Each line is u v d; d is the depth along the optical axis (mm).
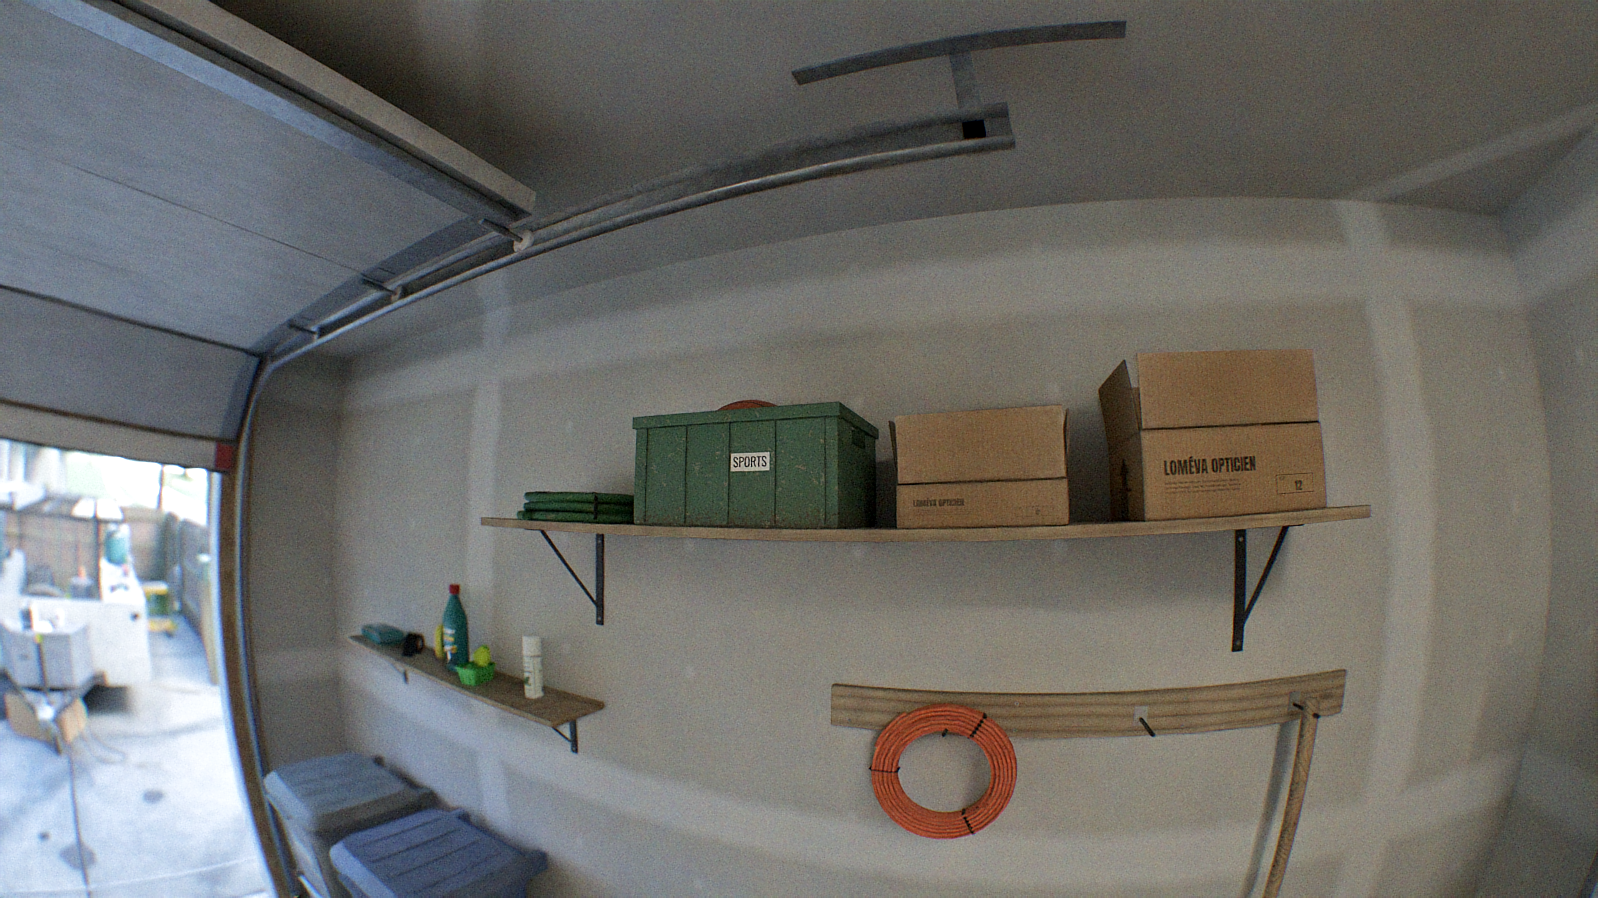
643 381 1411
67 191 373
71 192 382
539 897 1359
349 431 2042
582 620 1393
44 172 294
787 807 1121
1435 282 693
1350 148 647
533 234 949
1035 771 945
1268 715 764
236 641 1470
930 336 1150
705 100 808
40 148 248
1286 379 654
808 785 1112
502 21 584
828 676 1134
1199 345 935
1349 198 793
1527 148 350
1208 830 776
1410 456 710
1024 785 948
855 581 1142
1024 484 801
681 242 1309
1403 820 558
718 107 827
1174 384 718
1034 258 1085
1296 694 744
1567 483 425
